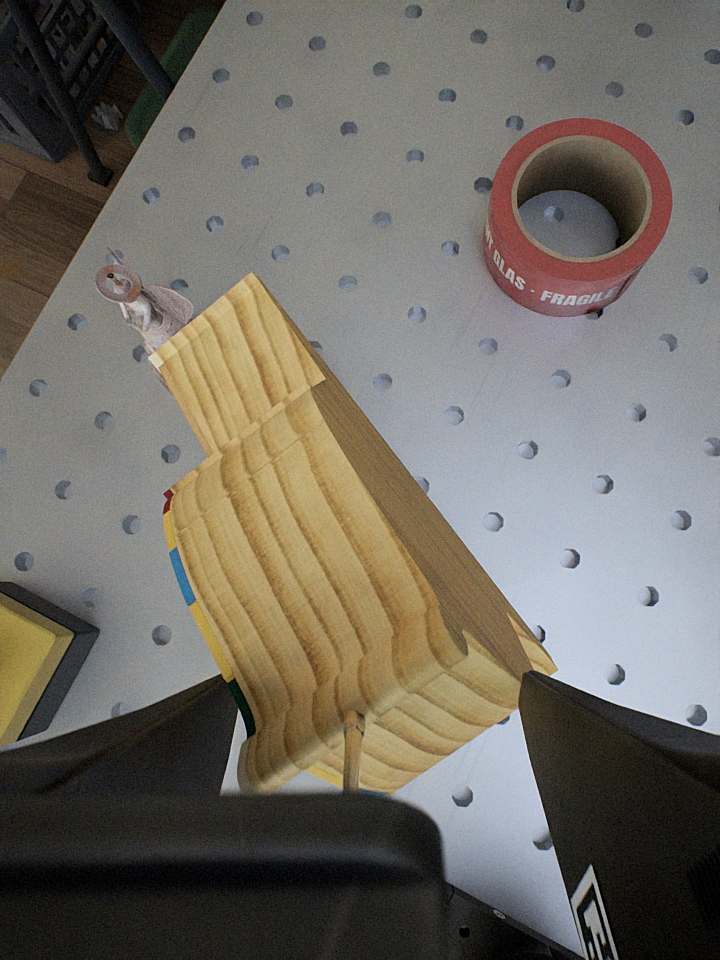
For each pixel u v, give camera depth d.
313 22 0.474
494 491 0.413
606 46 0.460
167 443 0.428
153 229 0.453
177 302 0.341
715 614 0.395
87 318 0.445
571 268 0.382
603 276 0.380
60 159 1.256
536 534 0.407
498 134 0.453
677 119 0.459
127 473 0.426
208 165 0.459
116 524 0.421
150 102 1.116
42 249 1.231
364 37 0.470
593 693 0.391
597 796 0.103
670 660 0.392
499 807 0.383
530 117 0.454
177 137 0.464
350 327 0.435
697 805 0.073
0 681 0.355
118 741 0.089
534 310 0.429
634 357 0.423
